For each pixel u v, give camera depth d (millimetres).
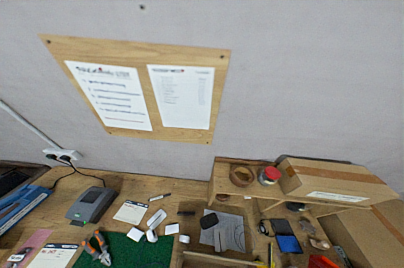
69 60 360
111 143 668
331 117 435
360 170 527
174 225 656
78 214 599
